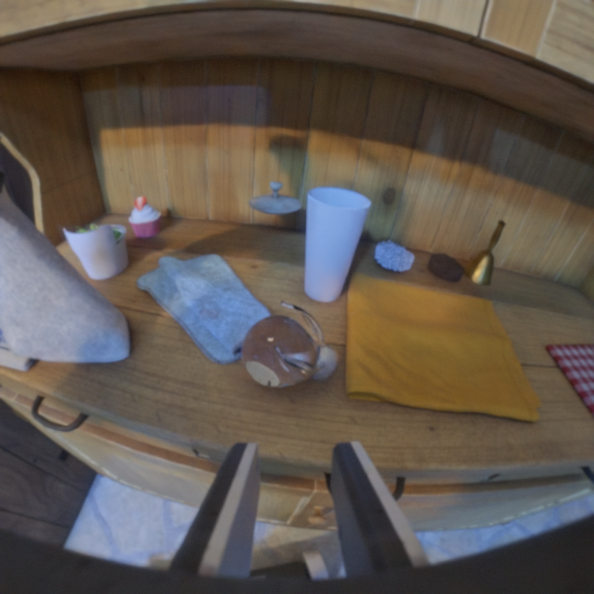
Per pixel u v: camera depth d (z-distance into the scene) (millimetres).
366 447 238
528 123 378
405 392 278
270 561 679
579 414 266
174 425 233
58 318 227
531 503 440
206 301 353
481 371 311
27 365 241
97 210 562
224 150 492
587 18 121
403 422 261
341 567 677
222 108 440
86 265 370
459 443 242
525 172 435
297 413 262
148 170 525
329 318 378
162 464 371
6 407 456
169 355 297
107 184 549
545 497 405
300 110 435
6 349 242
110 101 428
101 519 678
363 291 406
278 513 545
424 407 268
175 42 266
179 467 361
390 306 398
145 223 485
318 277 378
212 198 559
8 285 189
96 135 474
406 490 350
